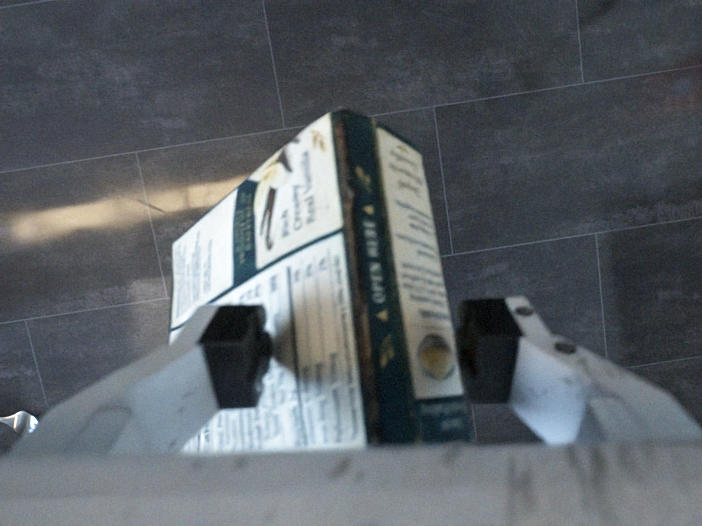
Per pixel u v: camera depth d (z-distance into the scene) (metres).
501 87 0.418
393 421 0.079
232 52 0.411
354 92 0.417
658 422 0.057
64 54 0.408
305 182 0.102
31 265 0.432
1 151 0.418
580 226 0.436
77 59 0.409
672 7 0.412
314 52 0.412
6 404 0.450
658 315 0.449
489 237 0.436
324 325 0.089
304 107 0.418
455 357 0.102
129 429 0.060
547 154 0.427
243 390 0.083
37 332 0.441
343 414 0.081
